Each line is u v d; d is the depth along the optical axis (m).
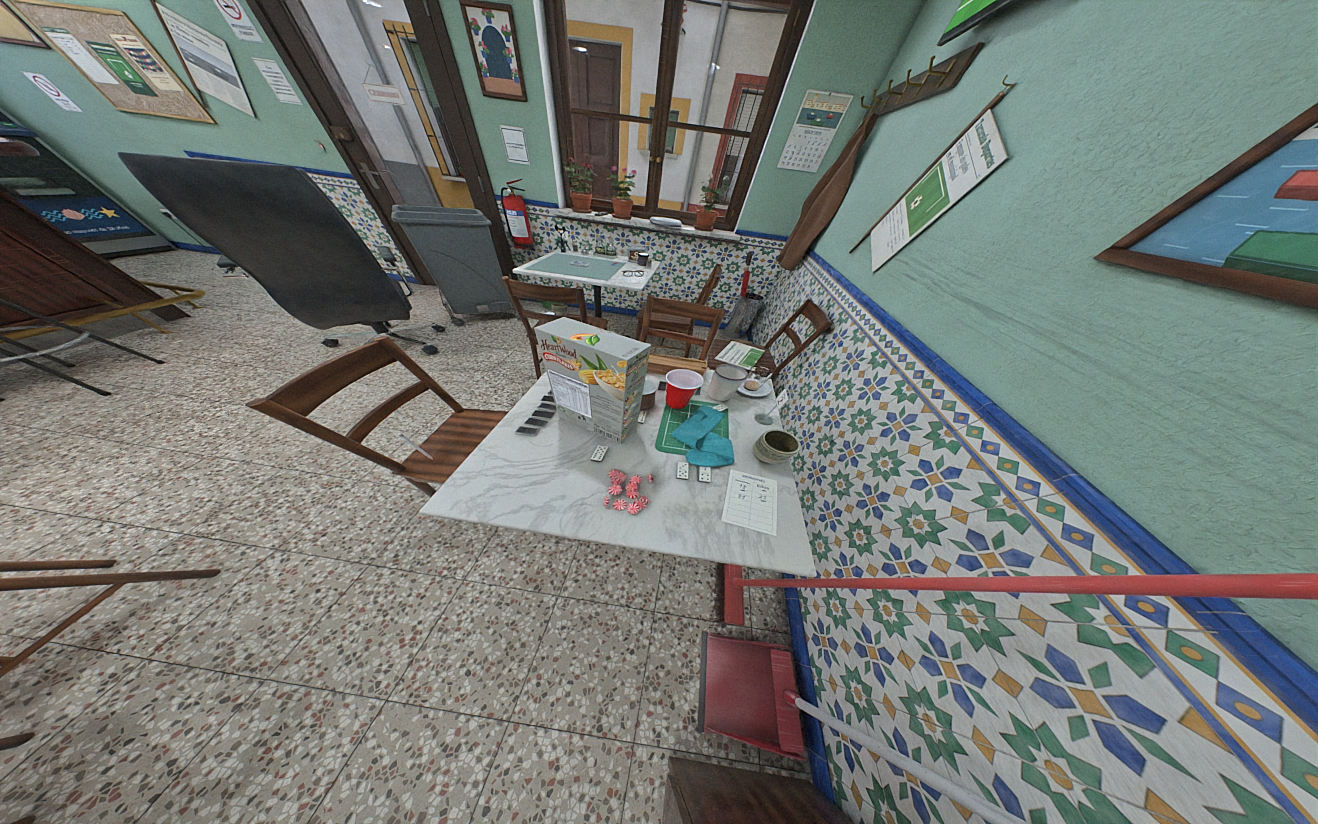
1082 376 0.448
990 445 0.544
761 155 1.713
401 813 0.621
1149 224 0.413
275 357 1.734
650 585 1.010
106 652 0.753
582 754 0.709
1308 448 0.281
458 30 1.453
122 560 0.904
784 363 1.408
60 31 1.651
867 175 1.292
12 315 1.445
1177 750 0.303
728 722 0.775
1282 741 0.259
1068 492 0.425
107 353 1.606
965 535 0.544
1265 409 0.306
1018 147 0.647
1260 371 0.314
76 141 2.147
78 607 0.812
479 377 1.797
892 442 0.766
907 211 0.943
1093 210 0.489
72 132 2.099
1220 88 0.393
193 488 1.096
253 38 1.573
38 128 2.108
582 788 0.671
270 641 0.802
